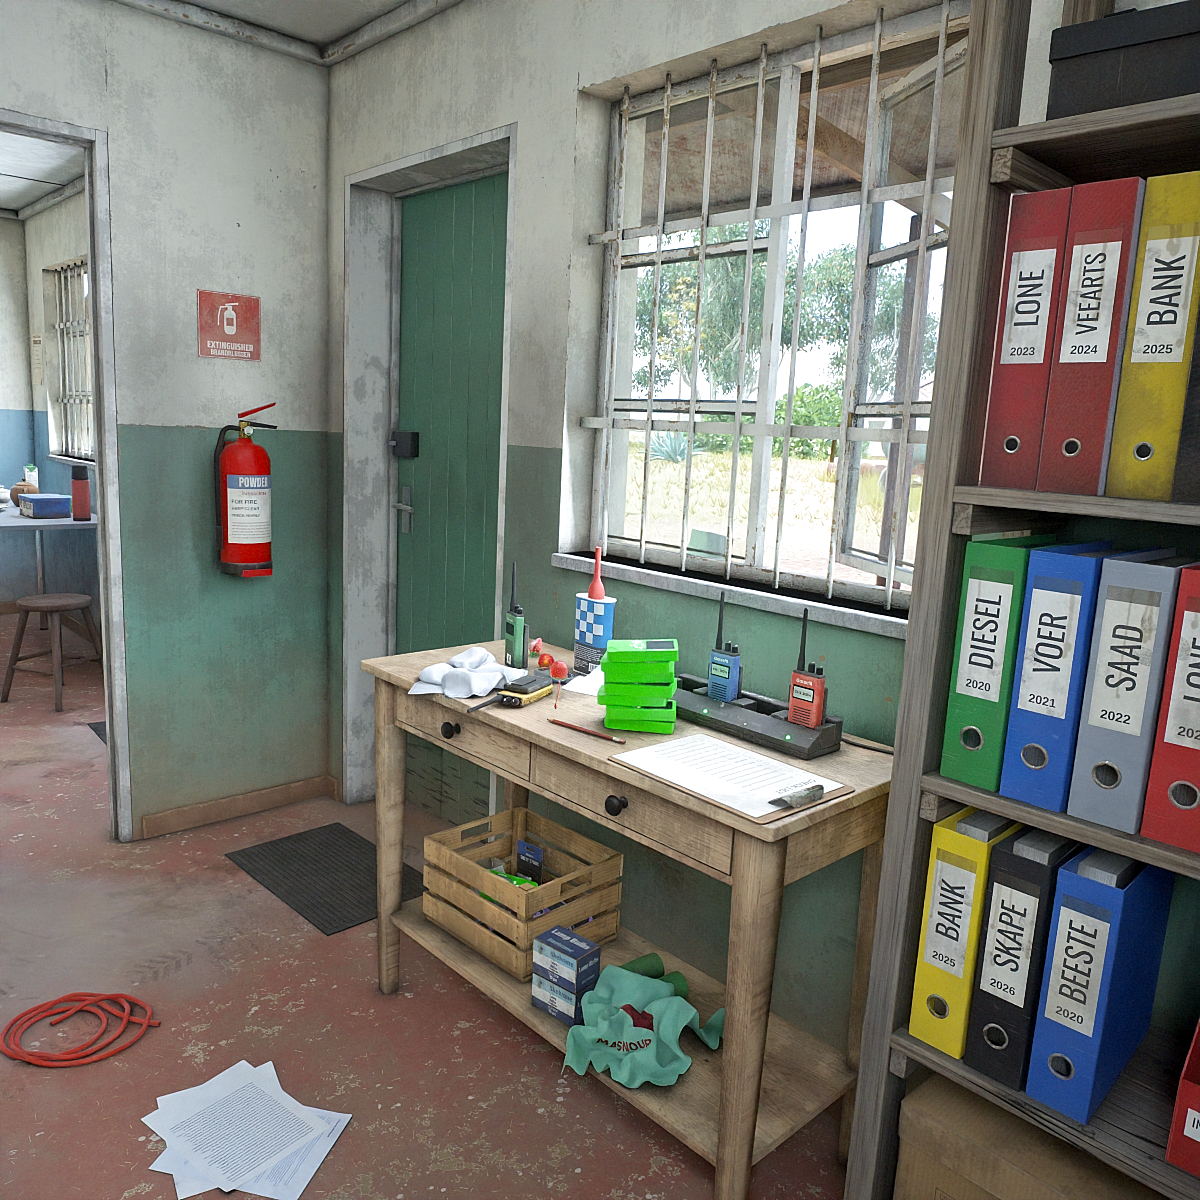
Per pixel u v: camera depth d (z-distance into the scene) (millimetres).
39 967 2212
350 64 2825
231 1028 2031
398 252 3020
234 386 2881
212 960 2280
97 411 2669
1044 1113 1206
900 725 1306
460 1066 1950
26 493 4911
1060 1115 1203
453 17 2446
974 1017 1280
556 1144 1749
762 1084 1641
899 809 1318
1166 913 1343
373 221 2958
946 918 1302
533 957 1820
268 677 3108
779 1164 1726
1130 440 1104
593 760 1539
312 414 3067
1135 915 1196
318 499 3128
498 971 1944
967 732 1328
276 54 2806
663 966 1920
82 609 4224
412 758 3237
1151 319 1077
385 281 3019
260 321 2900
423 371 2994
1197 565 1100
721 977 2048
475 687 1829
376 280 2997
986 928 1257
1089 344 1118
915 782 1296
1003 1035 1323
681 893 2115
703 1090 1619
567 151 2180
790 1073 1673
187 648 2911
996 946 1249
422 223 2932
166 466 2783
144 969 2228
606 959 2008
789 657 1849
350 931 2443
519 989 1886
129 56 2543
